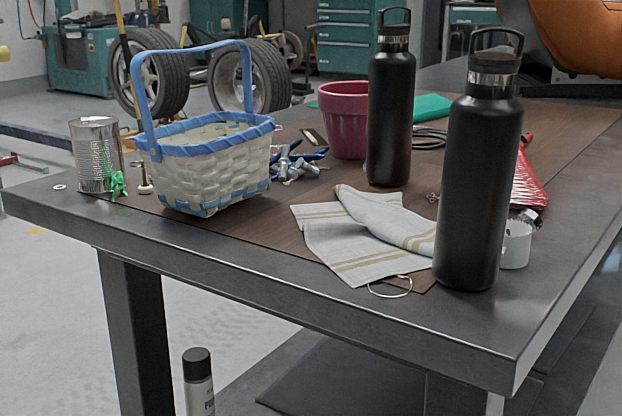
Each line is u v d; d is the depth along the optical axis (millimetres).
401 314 642
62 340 2014
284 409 1457
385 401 1483
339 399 1491
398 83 942
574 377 1568
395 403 1476
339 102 1104
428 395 793
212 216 902
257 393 1523
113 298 1158
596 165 1112
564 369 1600
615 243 2316
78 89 5959
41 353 1947
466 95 623
